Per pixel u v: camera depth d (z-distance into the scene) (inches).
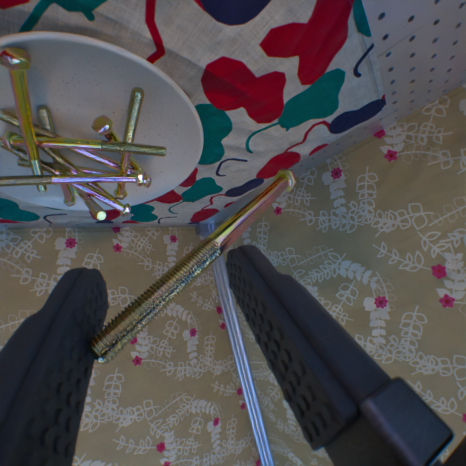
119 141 5.63
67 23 3.20
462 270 7.91
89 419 10.18
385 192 10.93
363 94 7.60
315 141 10.96
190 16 3.89
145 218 16.27
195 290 19.76
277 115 8.29
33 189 6.97
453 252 8.26
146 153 5.57
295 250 15.91
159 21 3.83
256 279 2.07
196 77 5.70
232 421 16.82
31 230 11.81
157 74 4.10
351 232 12.64
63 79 3.95
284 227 16.65
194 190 13.74
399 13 4.14
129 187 9.69
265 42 4.93
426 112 8.78
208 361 17.81
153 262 17.79
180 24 4.03
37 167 5.03
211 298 20.70
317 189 14.40
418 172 9.46
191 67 5.31
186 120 6.15
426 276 9.25
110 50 3.24
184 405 14.69
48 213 10.83
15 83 2.82
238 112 7.69
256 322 2.04
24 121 3.61
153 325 15.77
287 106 7.83
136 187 9.79
